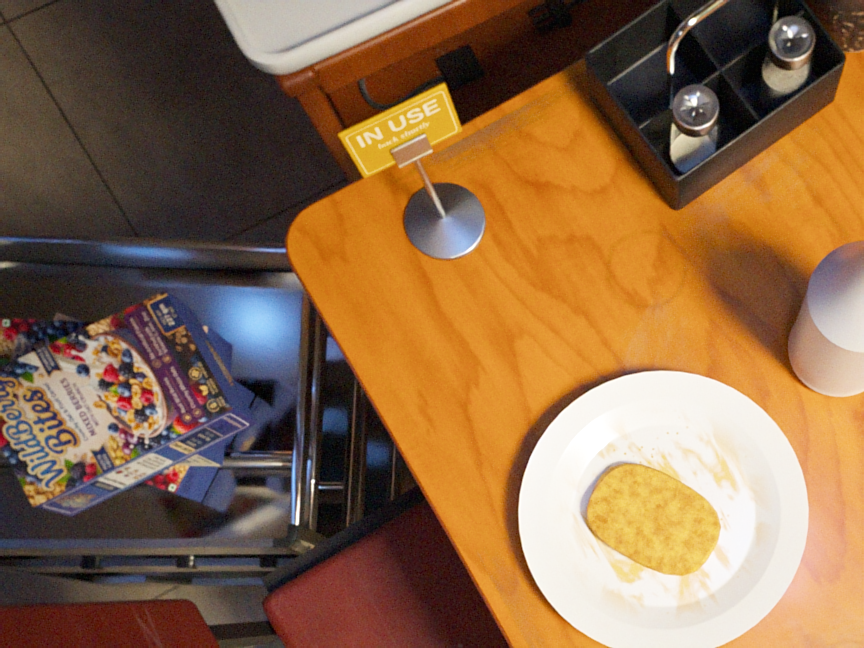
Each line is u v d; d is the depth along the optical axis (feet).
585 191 2.860
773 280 2.811
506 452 2.729
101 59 5.630
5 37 5.647
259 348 4.064
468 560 2.677
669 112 2.741
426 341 2.785
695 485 2.693
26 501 3.961
